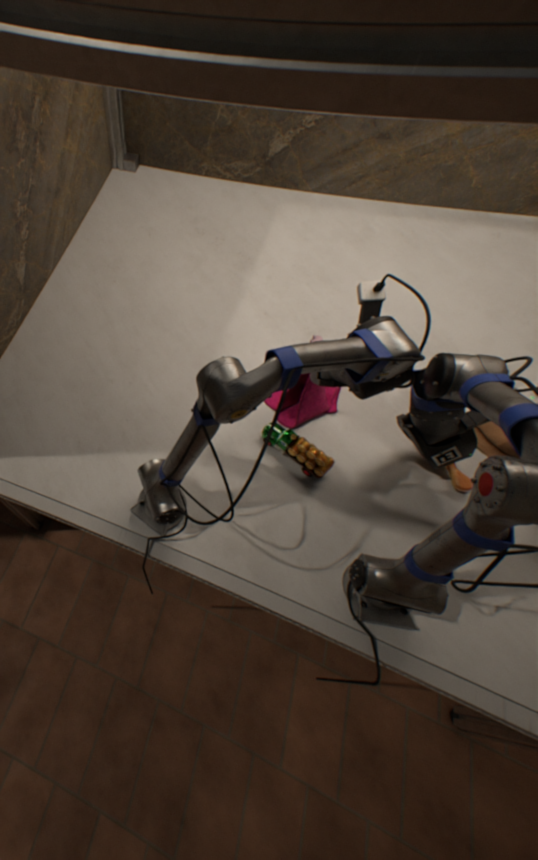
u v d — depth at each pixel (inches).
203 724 57.77
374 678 58.37
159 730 57.93
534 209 50.05
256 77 7.19
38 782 57.17
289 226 53.93
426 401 29.48
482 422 33.46
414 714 56.73
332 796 54.30
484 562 36.62
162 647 61.55
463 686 33.59
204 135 55.13
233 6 6.67
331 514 38.98
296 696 58.16
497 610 35.24
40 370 48.55
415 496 39.09
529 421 22.00
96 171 57.89
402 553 37.27
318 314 48.11
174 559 38.61
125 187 59.90
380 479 39.93
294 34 6.97
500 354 44.08
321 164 52.98
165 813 54.87
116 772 56.73
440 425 32.48
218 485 40.94
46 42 8.02
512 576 36.11
